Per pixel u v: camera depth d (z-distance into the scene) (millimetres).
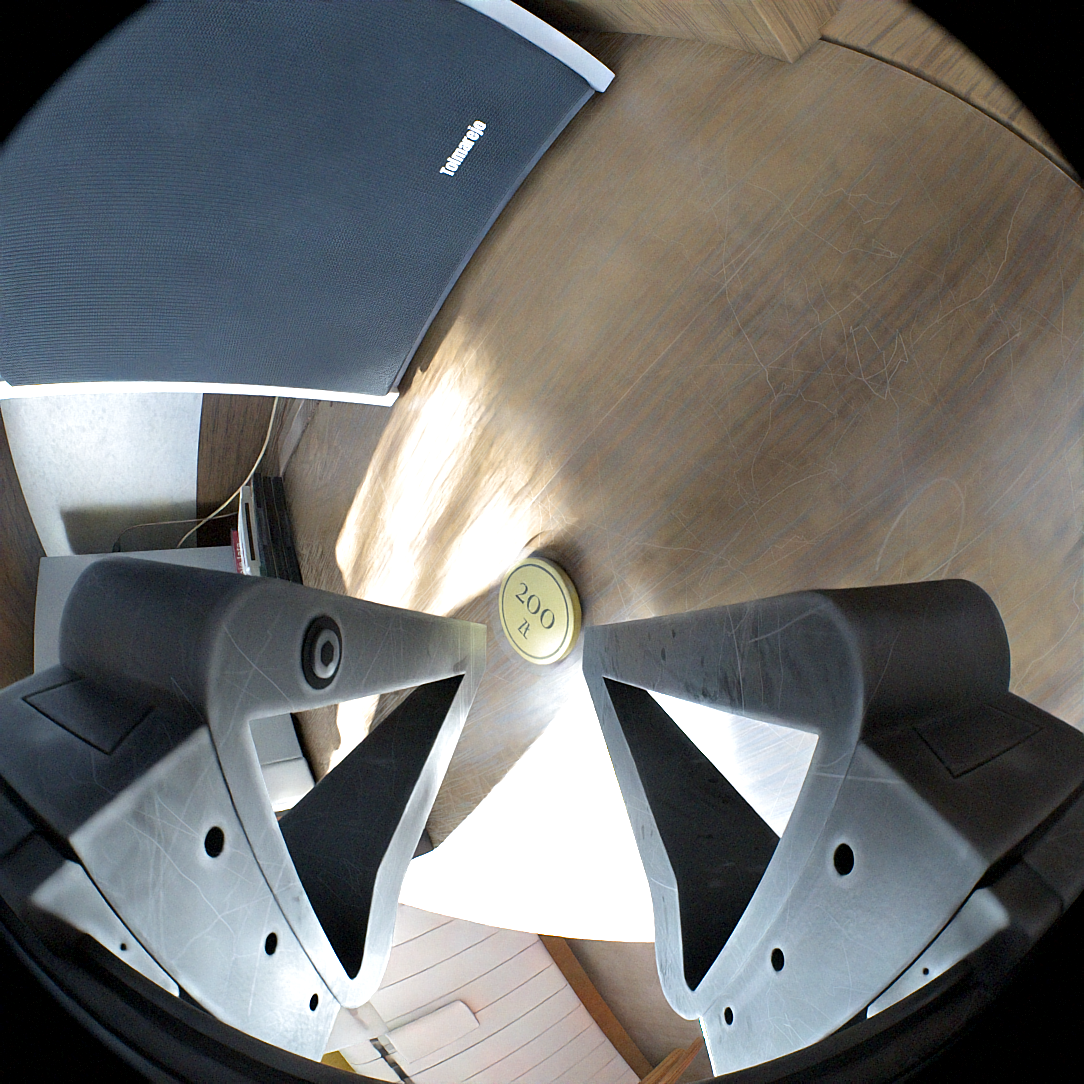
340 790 50
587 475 114
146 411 341
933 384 52
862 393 63
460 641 75
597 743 114
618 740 66
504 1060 476
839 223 58
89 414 292
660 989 621
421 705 69
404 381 185
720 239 79
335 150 77
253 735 361
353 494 232
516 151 98
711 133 73
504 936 721
